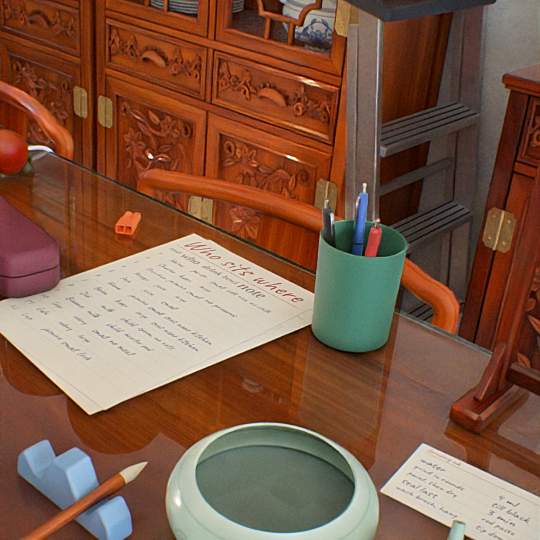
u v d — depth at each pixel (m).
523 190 1.678
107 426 0.719
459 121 1.980
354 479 0.634
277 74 2.000
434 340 0.884
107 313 0.865
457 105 2.058
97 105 2.474
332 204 2.009
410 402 0.785
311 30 2.006
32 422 0.715
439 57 2.100
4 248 0.861
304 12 1.903
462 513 0.650
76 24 2.424
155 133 2.348
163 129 2.323
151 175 1.267
